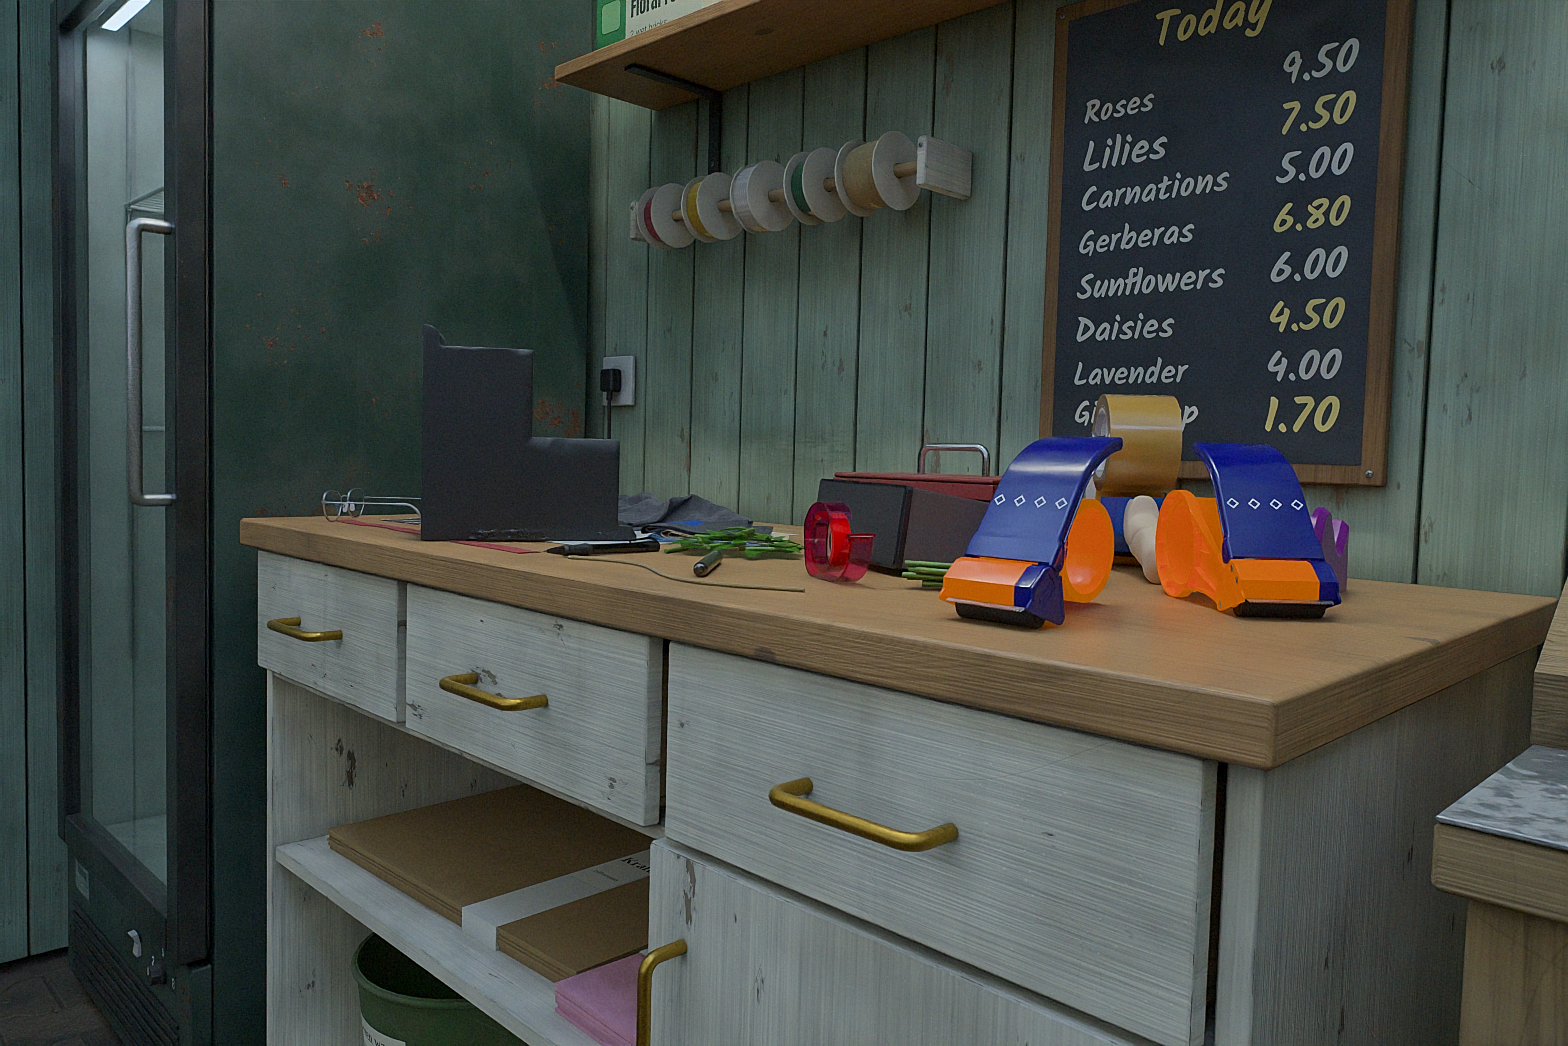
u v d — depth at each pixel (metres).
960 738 0.658
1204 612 0.808
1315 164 1.086
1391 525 1.061
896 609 0.779
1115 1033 0.599
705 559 0.967
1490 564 1.003
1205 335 1.168
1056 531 0.717
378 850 1.411
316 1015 1.542
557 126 1.846
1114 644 0.657
